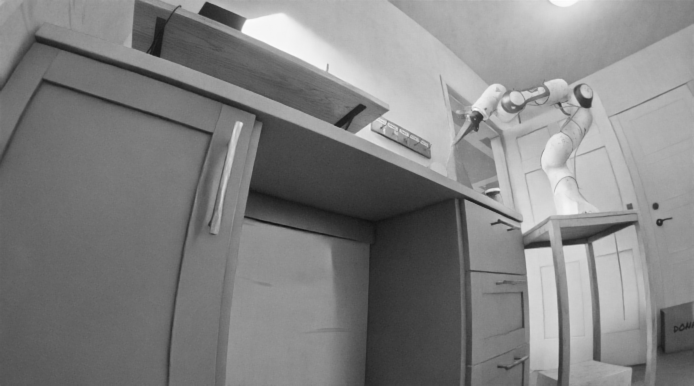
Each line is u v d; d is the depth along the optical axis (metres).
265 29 1.060
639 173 1.628
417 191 0.748
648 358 0.509
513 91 1.015
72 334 0.218
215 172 0.391
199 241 0.349
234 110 0.438
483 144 5.077
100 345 0.236
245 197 0.428
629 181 1.361
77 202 0.269
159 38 0.650
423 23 1.994
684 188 1.252
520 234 0.966
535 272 1.774
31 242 0.216
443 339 0.666
